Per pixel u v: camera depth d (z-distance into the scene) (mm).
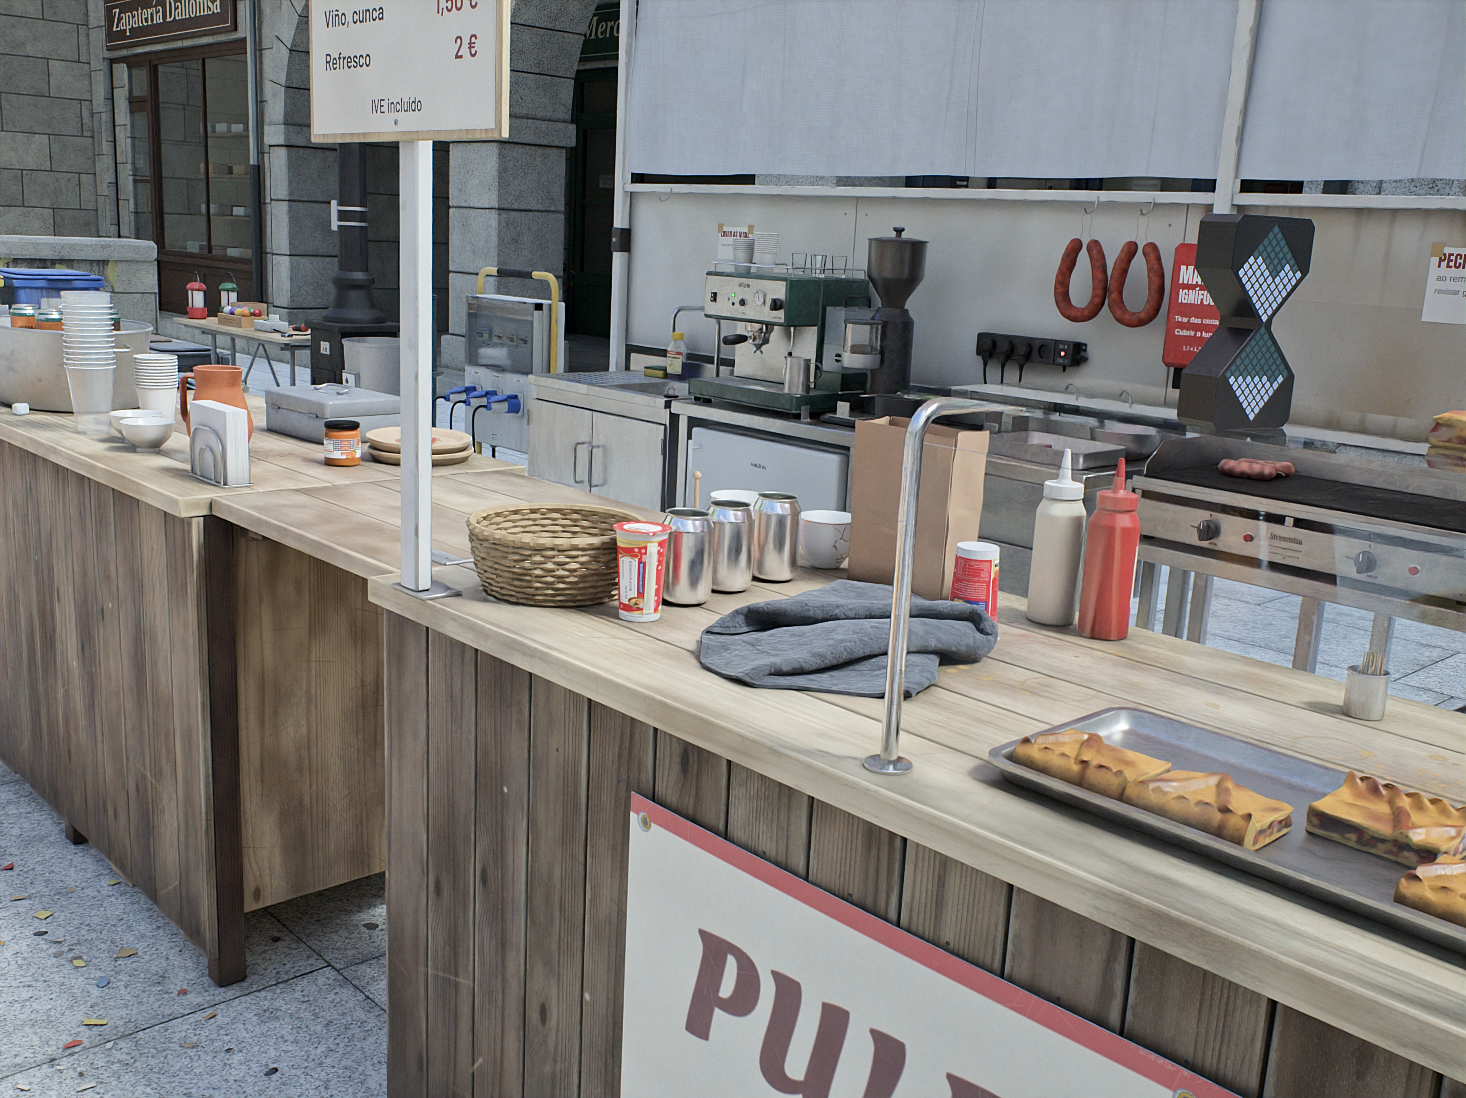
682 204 4498
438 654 1742
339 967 2548
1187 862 1082
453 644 1713
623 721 1480
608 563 1705
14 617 3032
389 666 1837
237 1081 2203
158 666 2443
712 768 1382
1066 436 3325
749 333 3875
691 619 1686
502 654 1597
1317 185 5633
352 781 2580
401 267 1659
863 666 1498
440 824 1788
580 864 1569
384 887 2859
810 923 1297
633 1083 1527
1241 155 3097
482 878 1728
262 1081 2206
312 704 2493
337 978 2513
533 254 10098
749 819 1351
